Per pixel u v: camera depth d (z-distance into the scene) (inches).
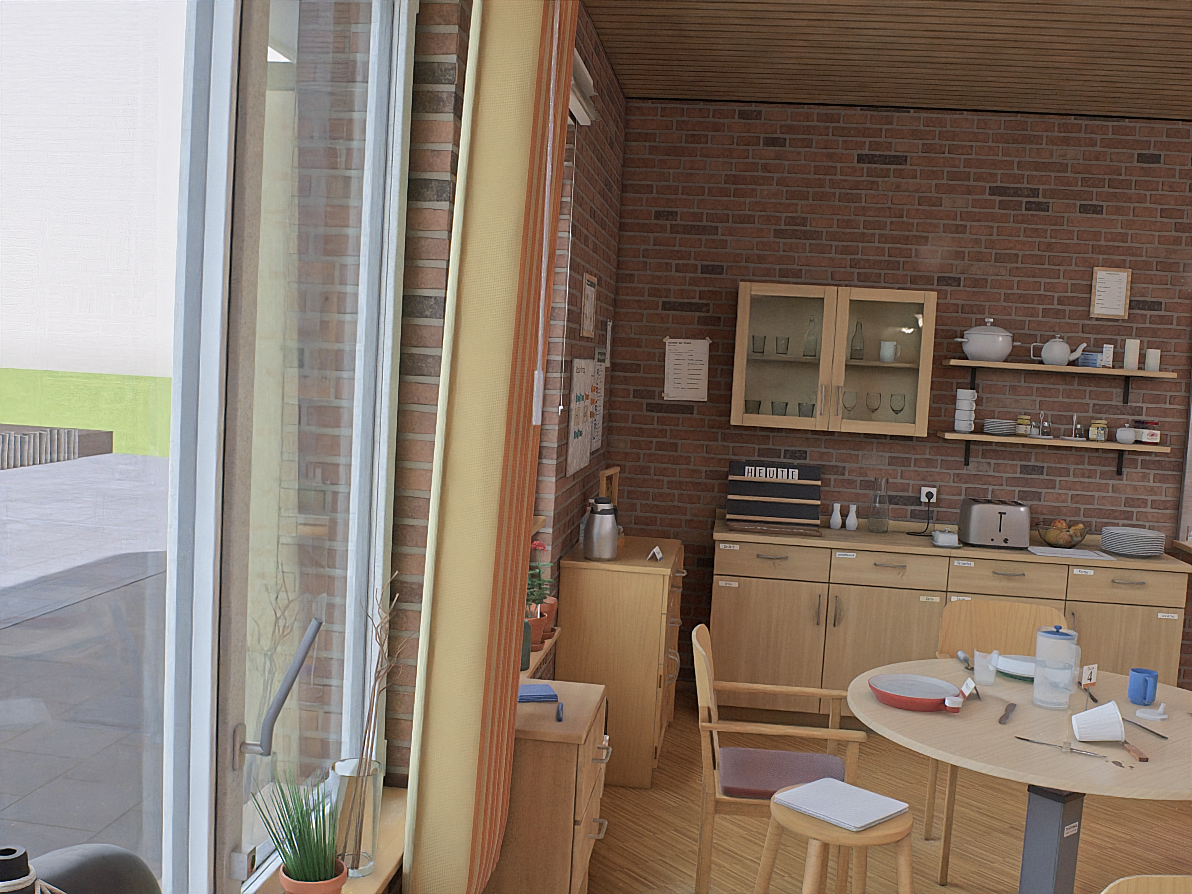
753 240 222.28
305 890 73.86
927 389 208.94
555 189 94.88
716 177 222.20
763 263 222.23
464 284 84.92
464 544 85.97
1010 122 214.77
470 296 84.89
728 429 225.31
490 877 103.61
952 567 203.22
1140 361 214.83
